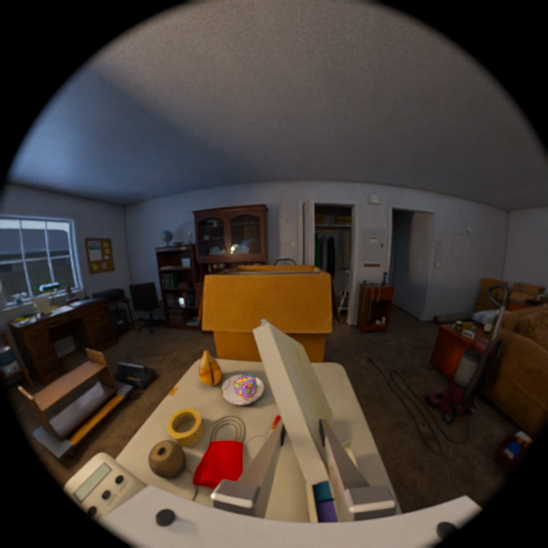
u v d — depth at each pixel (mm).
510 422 620
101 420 850
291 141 1408
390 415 1049
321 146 1478
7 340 715
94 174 1303
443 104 663
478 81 396
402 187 2248
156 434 367
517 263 1998
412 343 2020
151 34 311
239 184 2411
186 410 432
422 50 378
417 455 700
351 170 1964
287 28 399
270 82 734
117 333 2150
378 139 1248
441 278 2513
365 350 1997
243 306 727
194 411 432
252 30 402
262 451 79
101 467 176
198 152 1460
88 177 1311
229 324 720
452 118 748
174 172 1789
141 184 1903
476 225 2232
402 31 322
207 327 723
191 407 490
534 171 818
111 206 2270
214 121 1050
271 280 736
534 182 970
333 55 531
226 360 781
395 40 376
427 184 2003
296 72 661
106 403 1015
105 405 904
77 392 1018
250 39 448
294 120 1107
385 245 2477
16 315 913
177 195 2487
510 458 378
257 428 434
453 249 2381
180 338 2344
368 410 1134
